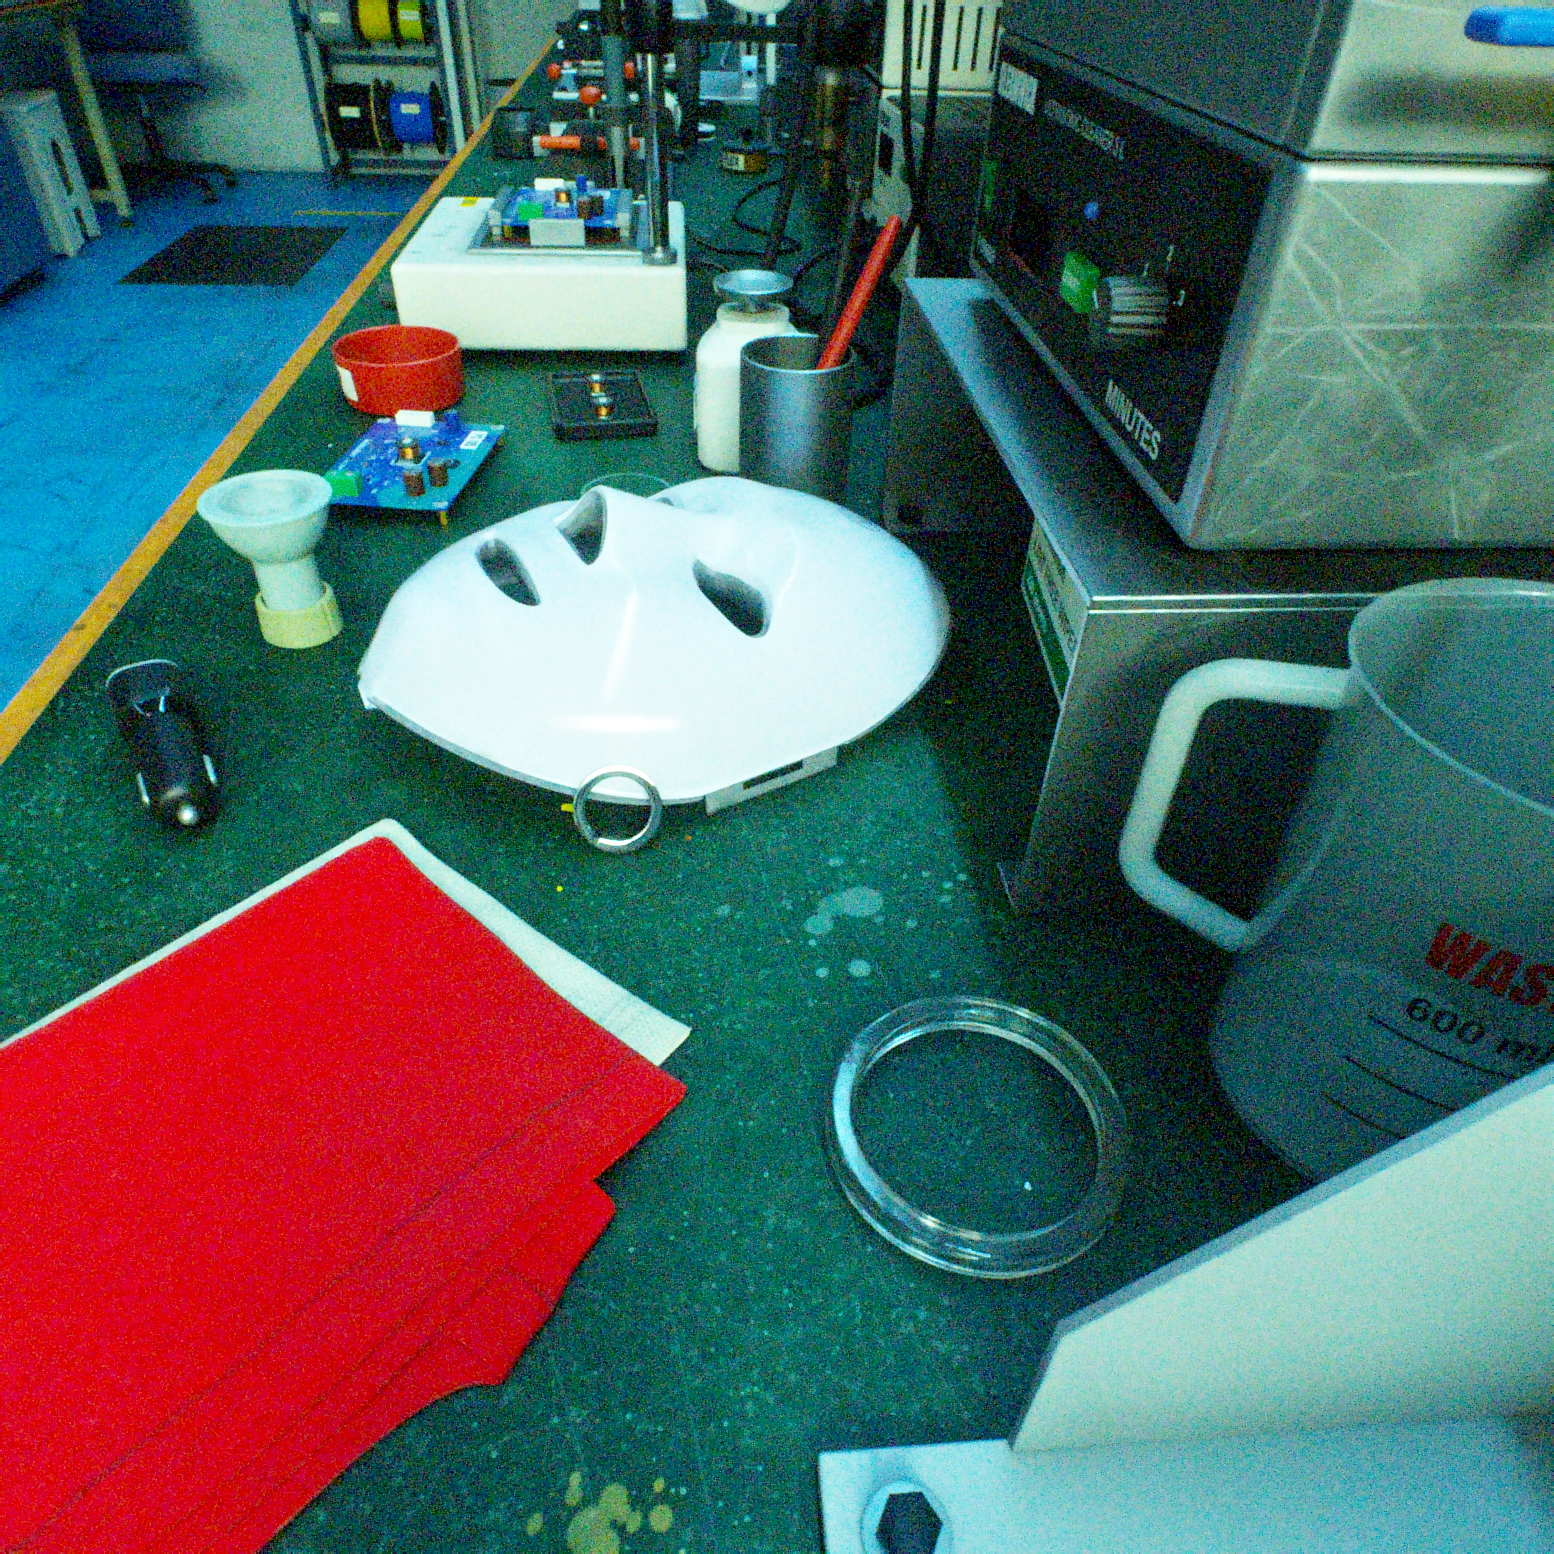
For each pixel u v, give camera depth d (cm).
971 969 33.1
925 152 67.9
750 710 37.6
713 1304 25.0
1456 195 22.2
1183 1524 21.4
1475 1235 17.6
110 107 461.1
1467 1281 18.7
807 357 53.9
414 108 446.8
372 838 34.4
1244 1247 17.2
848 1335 24.6
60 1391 22.1
